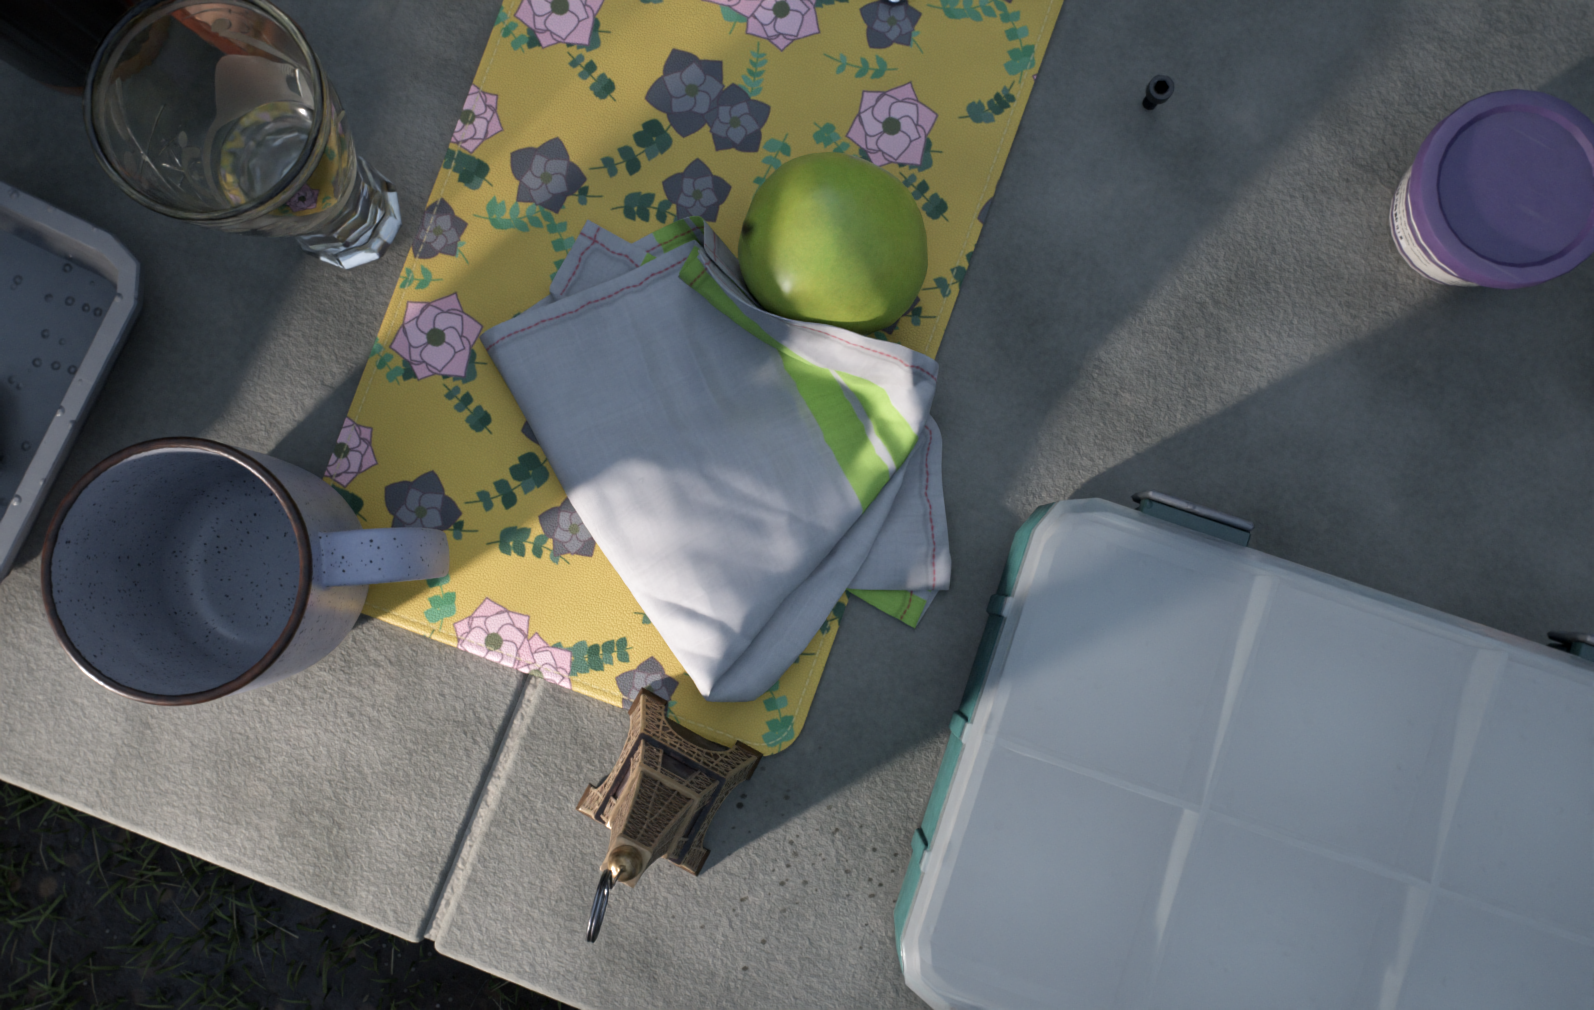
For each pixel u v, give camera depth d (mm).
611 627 576
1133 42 592
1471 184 539
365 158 589
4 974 1359
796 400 573
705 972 572
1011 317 586
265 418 584
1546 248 537
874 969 572
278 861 574
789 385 576
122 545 530
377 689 578
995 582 580
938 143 587
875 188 526
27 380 582
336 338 585
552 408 566
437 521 578
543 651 576
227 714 577
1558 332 586
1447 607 580
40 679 578
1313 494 582
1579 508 582
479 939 572
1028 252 588
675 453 561
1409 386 585
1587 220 538
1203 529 527
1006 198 589
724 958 572
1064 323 586
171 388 584
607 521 560
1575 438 584
